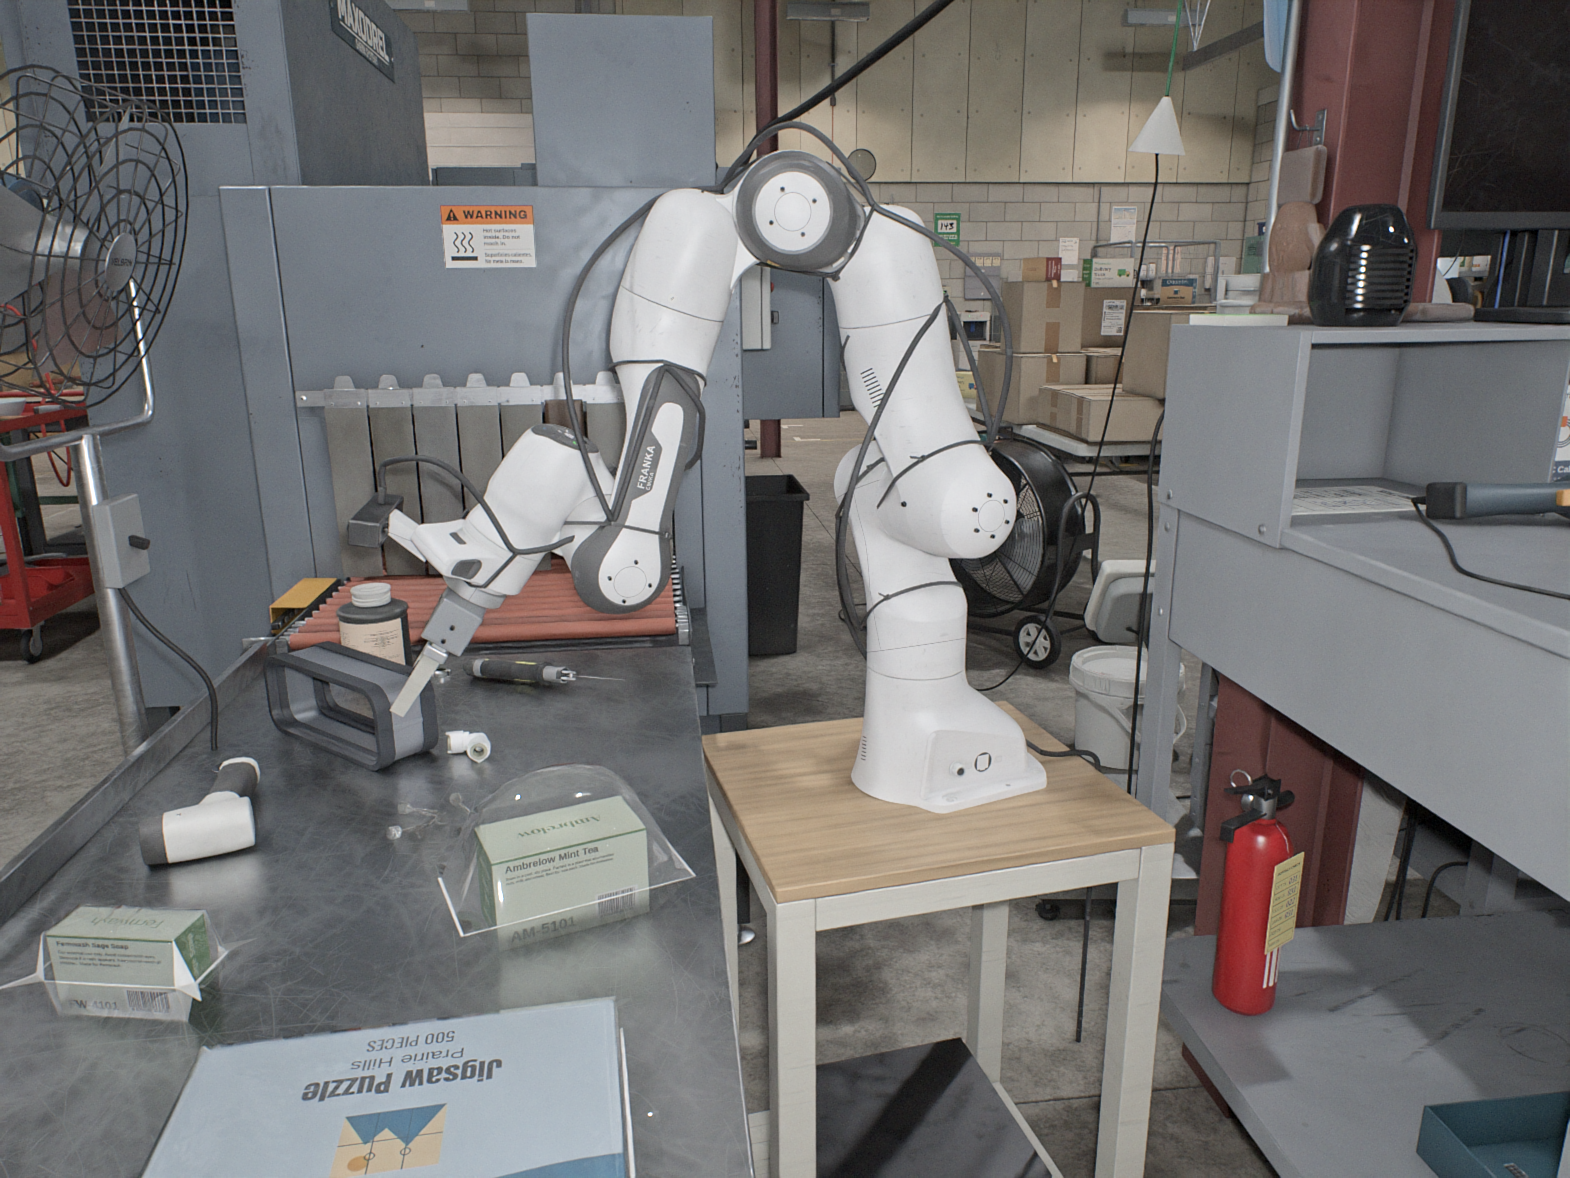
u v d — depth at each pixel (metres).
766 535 3.844
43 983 0.770
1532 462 1.157
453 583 1.137
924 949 2.188
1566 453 1.216
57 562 4.557
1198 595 1.294
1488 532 1.078
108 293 1.943
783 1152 1.112
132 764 1.121
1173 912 2.310
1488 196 1.166
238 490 2.056
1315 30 1.396
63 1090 0.705
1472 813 0.867
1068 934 2.234
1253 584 1.174
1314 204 1.413
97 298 1.162
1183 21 10.875
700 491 1.958
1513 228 1.180
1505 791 0.832
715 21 11.279
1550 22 1.126
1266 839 1.312
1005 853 1.097
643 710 1.342
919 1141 1.360
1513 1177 1.116
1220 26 11.879
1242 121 12.167
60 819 0.998
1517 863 0.823
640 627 1.642
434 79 11.144
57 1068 0.726
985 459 1.093
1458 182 1.158
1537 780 0.801
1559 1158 1.140
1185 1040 1.372
